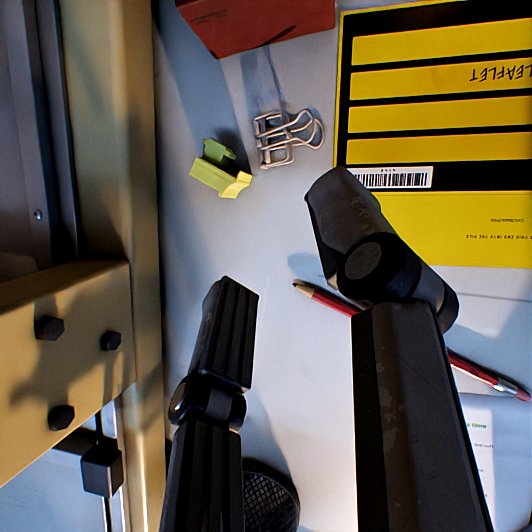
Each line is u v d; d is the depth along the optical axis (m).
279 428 0.240
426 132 0.171
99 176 0.173
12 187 0.182
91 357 0.159
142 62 0.173
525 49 0.154
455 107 0.165
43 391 0.132
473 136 0.167
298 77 0.178
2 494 0.259
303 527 0.259
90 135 0.168
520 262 0.177
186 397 0.067
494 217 0.174
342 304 0.200
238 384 0.074
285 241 0.203
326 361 0.218
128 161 0.172
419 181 0.178
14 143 0.175
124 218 0.177
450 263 0.185
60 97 0.162
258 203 0.200
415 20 0.160
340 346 0.213
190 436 0.061
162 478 0.257
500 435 0.205
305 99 0.180
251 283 0.215
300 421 0.234
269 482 0.239
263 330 0.222
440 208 0.179
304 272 0.205
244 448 0.252
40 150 0.164
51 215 0.175
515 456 0.206
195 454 0.058
